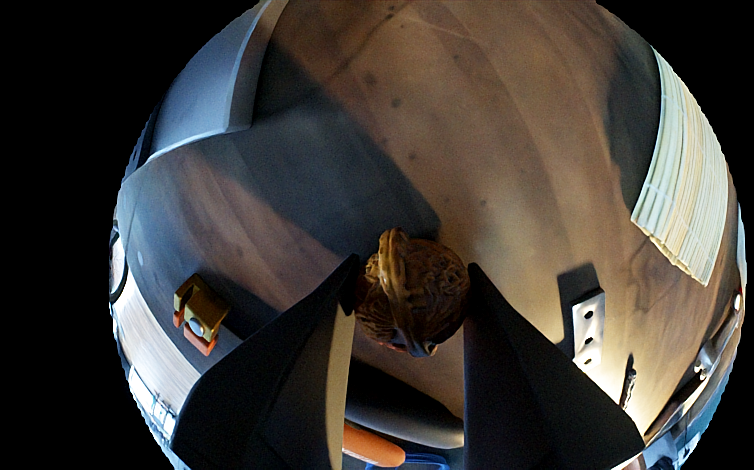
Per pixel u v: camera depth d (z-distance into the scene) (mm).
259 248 92
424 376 129
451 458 197
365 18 51
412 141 76
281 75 59
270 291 102
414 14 51
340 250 93
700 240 81
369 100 68
